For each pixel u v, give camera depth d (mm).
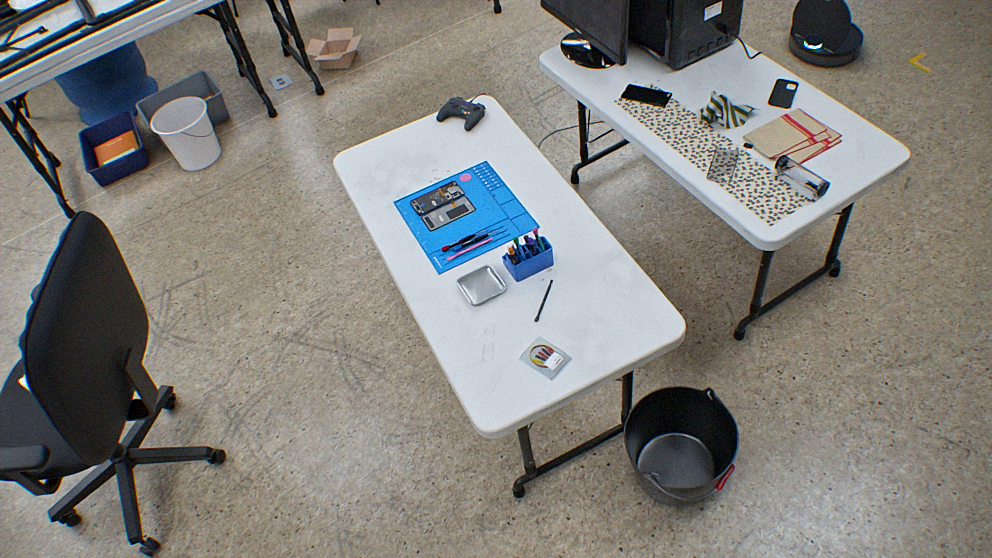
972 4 3681
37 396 1651
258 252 3156
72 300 1714
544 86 3628
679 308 2704
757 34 3700
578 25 2618
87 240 1799
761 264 2322
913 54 3466
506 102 3584
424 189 2351
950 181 2925
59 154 3828
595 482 2329
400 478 2421
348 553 2281
